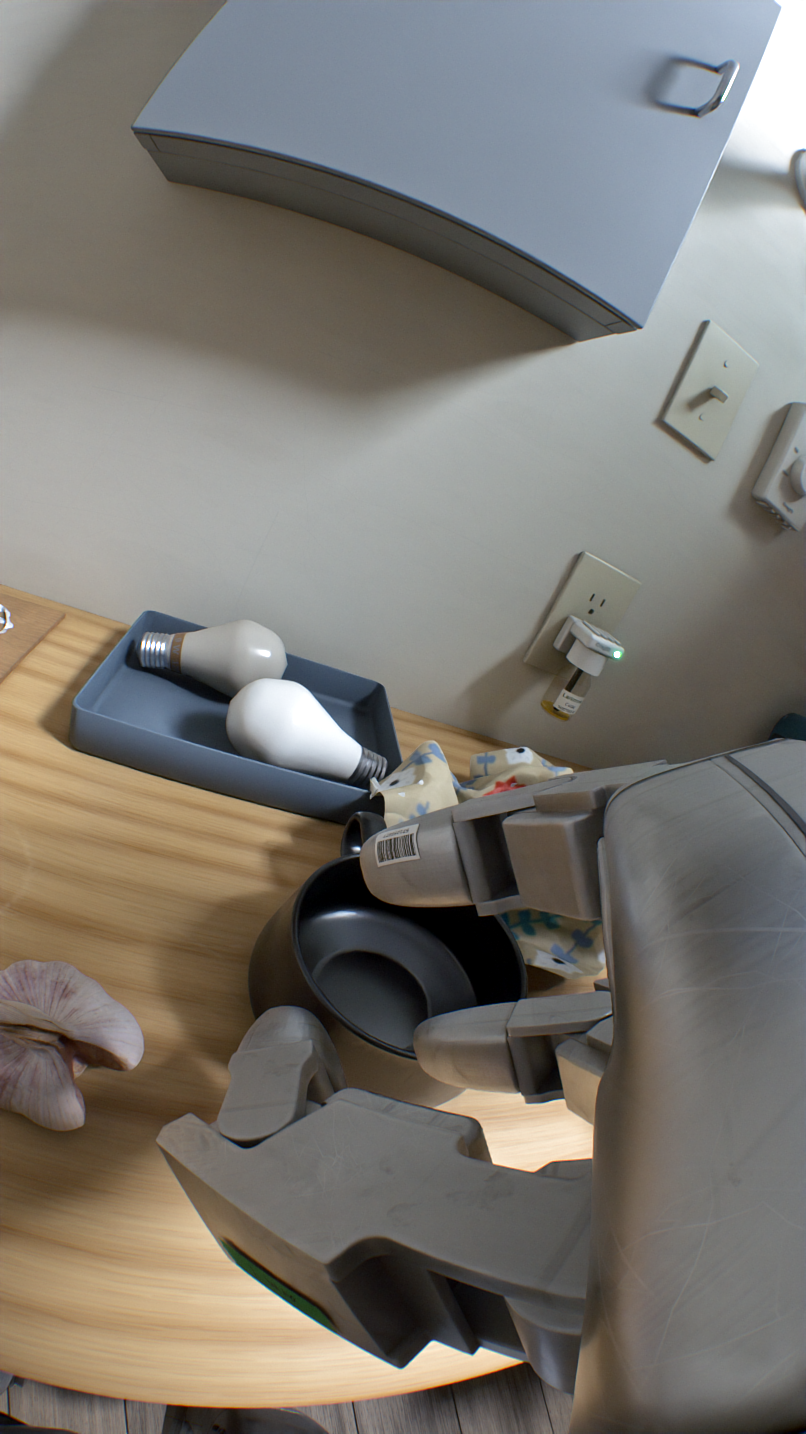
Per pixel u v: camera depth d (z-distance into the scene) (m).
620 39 0.125
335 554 0.395
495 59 0.144
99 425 0.315
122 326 0.280
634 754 0.544
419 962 0.223
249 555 0.385
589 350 0.333
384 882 0.123
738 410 0.360
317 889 0.204
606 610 0.444
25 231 0.218
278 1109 0.053
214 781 0.274
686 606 0.459
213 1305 0.073
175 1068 0.144
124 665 0.338
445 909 0.227
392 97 0.160
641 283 0.234
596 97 0.159
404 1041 0.184
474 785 0.350
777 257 0.283
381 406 0.343
